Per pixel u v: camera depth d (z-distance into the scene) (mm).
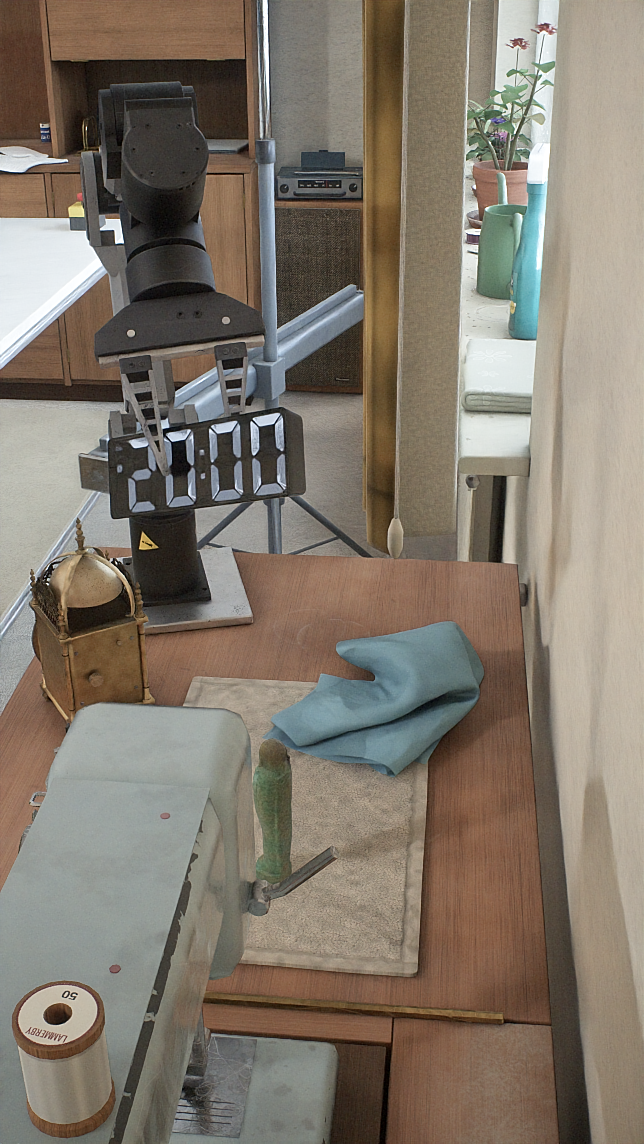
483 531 2018
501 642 1173
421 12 1214
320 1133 671
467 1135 697
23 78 3898
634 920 601
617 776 680
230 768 578
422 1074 735
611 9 830
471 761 1010
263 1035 765
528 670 1358
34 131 3971
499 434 1525
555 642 1067
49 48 3515
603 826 725
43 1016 390
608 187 820
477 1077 733
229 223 3596
